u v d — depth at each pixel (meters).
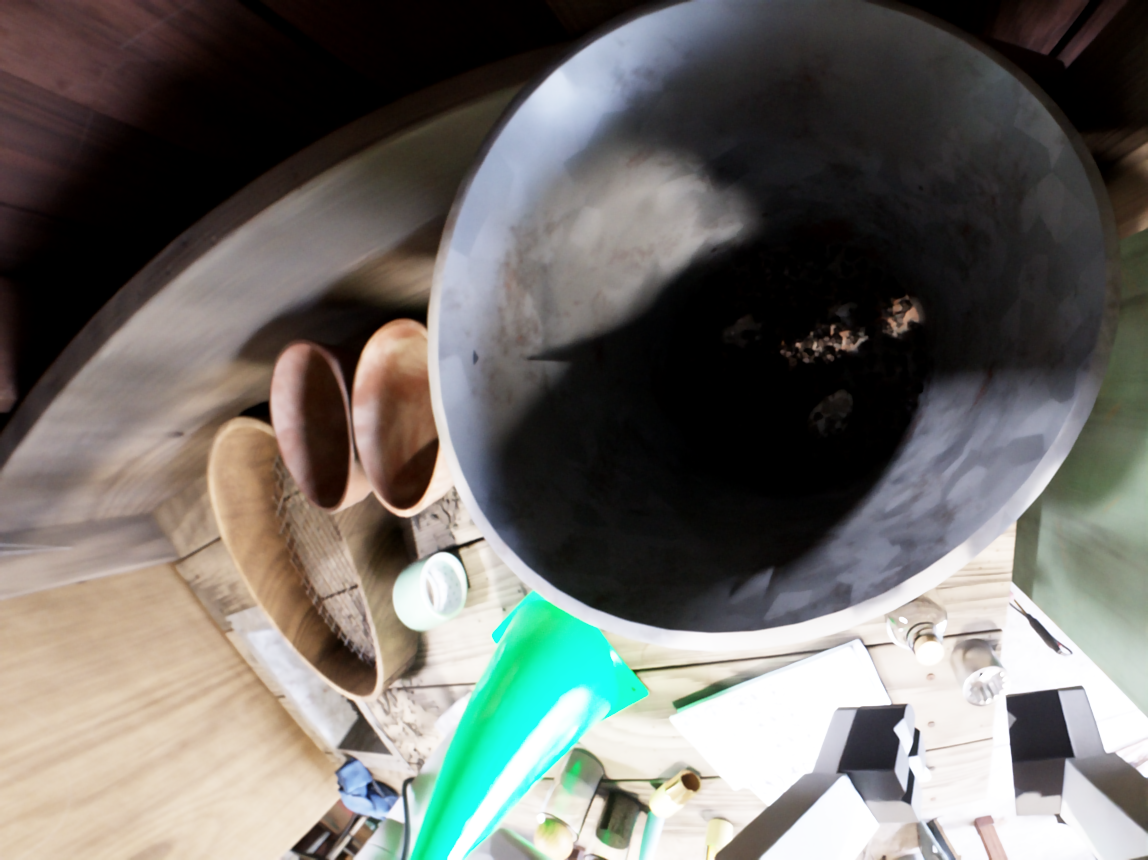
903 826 1.839
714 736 0.283
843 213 0.126
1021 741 0.056
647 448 0.137
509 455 0.058
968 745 0.400
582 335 0.080
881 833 1.819
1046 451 0.092
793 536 0.148
